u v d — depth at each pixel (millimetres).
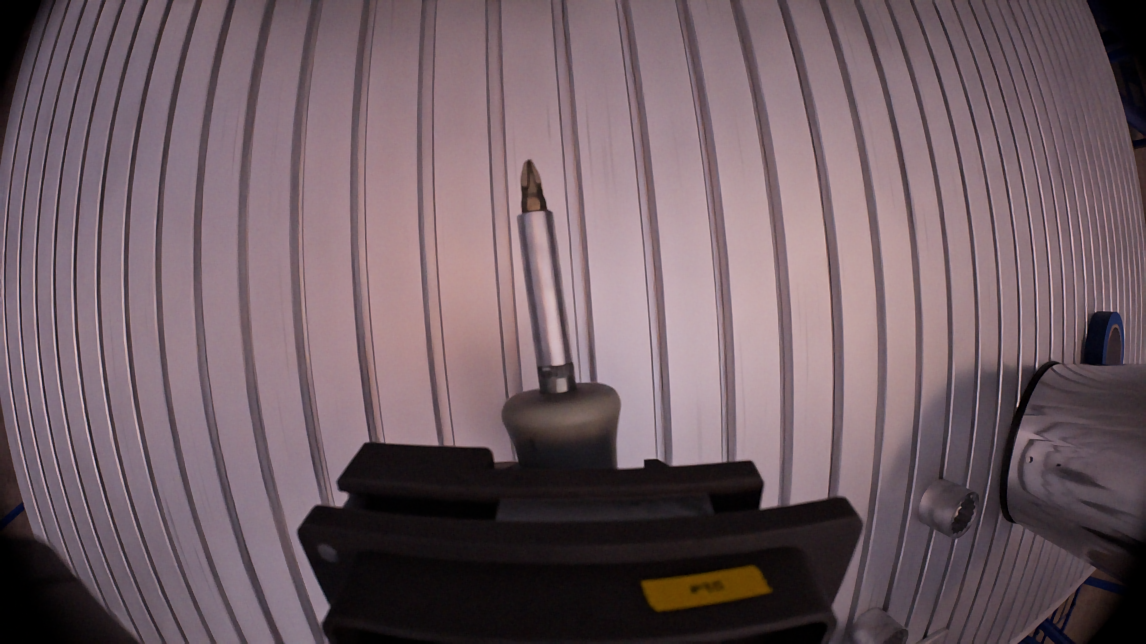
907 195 336
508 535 79
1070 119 373
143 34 259
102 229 263
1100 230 382
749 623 60
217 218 278
